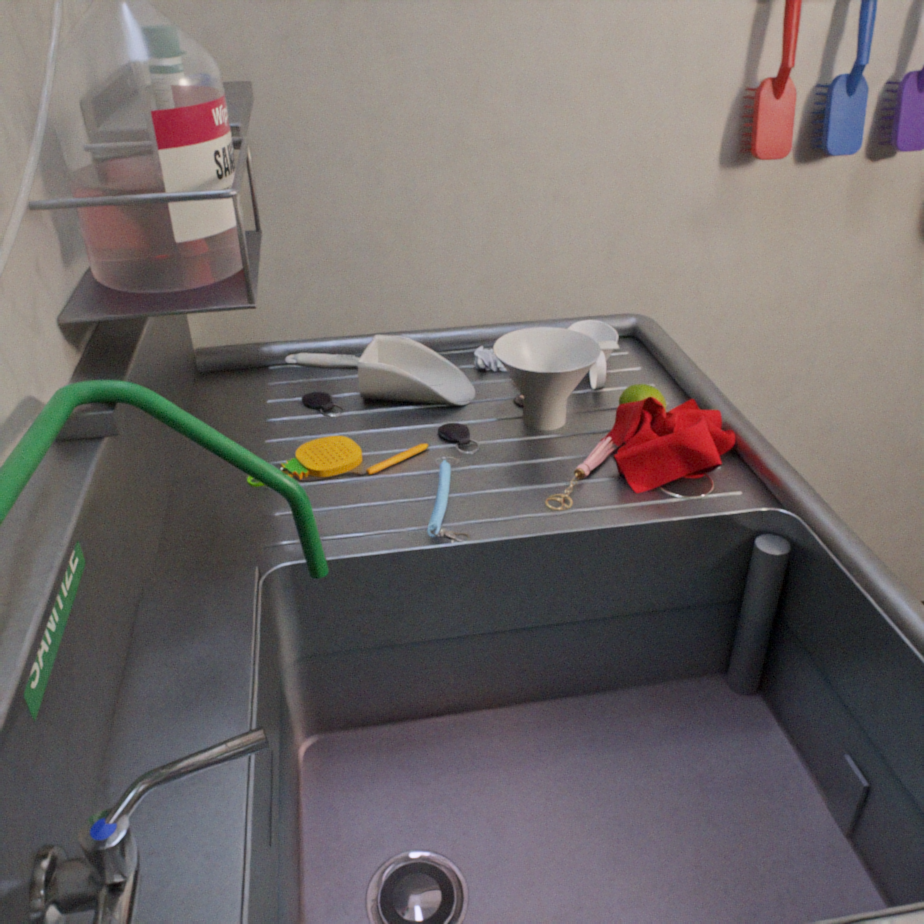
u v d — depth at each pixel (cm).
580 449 115.2
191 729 73.2
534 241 142.4
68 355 77.2
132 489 89.2
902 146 137.8
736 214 145.9
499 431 119.7
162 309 75.7
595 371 131.3
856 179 146.2
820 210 148.1
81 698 66.6
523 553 96.8
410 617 98.8
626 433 111.3
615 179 139.3
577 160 136.7
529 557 97.2
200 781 68.6
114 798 67.4
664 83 132.7
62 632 63.7
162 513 102.4
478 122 131.1
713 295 153.1
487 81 128.3
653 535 98.6
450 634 101.1
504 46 126.2
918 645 79.9
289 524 101.7
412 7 121.6
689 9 127.8
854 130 135.6
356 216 135.4
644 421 110.2
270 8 118.7
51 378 71.9
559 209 140.3
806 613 97.8
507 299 147.0
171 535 100.2
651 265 148.2
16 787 52.9
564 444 116.4
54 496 60.5
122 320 88.0
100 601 74.1
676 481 108.2
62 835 59.7
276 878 75.0
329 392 130.6
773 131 133.6
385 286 142.2
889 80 138.3
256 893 63.8
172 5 116.6
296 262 137.7
